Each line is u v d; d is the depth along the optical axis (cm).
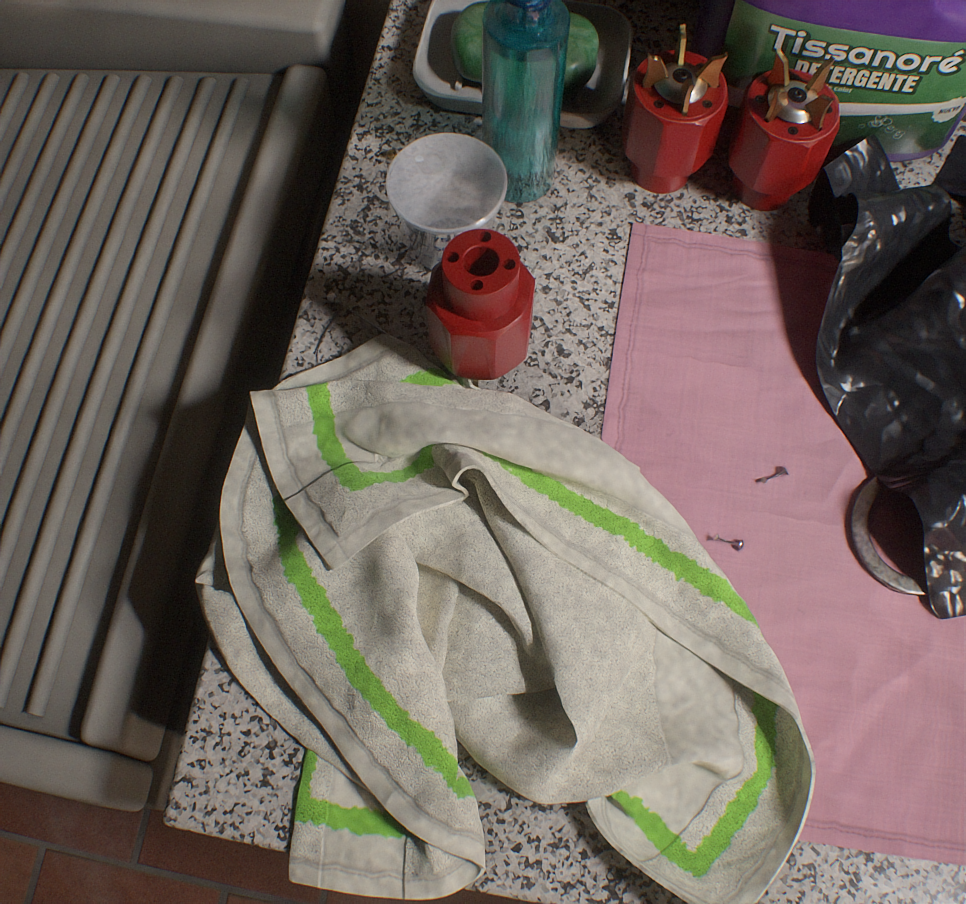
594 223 60.5
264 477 53.8
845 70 54.7
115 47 74.7
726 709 50.0
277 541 52.9
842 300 56.0
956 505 49.9
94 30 73.3
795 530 53.6
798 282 58.9
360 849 47.9
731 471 54.8
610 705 48.3
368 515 50.3
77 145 73.9
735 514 53.9
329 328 58.2
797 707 48.4
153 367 66.2
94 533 62.0
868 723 50.0
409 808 47.1
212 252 69.0
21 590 61.1
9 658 59.5
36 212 72.5
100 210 71.7
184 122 73.8
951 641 51.3
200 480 61.9
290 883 131.0
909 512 53.8
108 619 60.1
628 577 51.1
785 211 60.7
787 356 57.2
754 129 54.5
